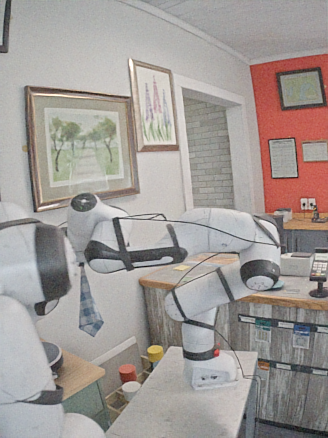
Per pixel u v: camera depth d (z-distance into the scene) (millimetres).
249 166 3219
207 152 3930
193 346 1060
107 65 1691
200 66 2496
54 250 379
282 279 1638
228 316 1630
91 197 824
